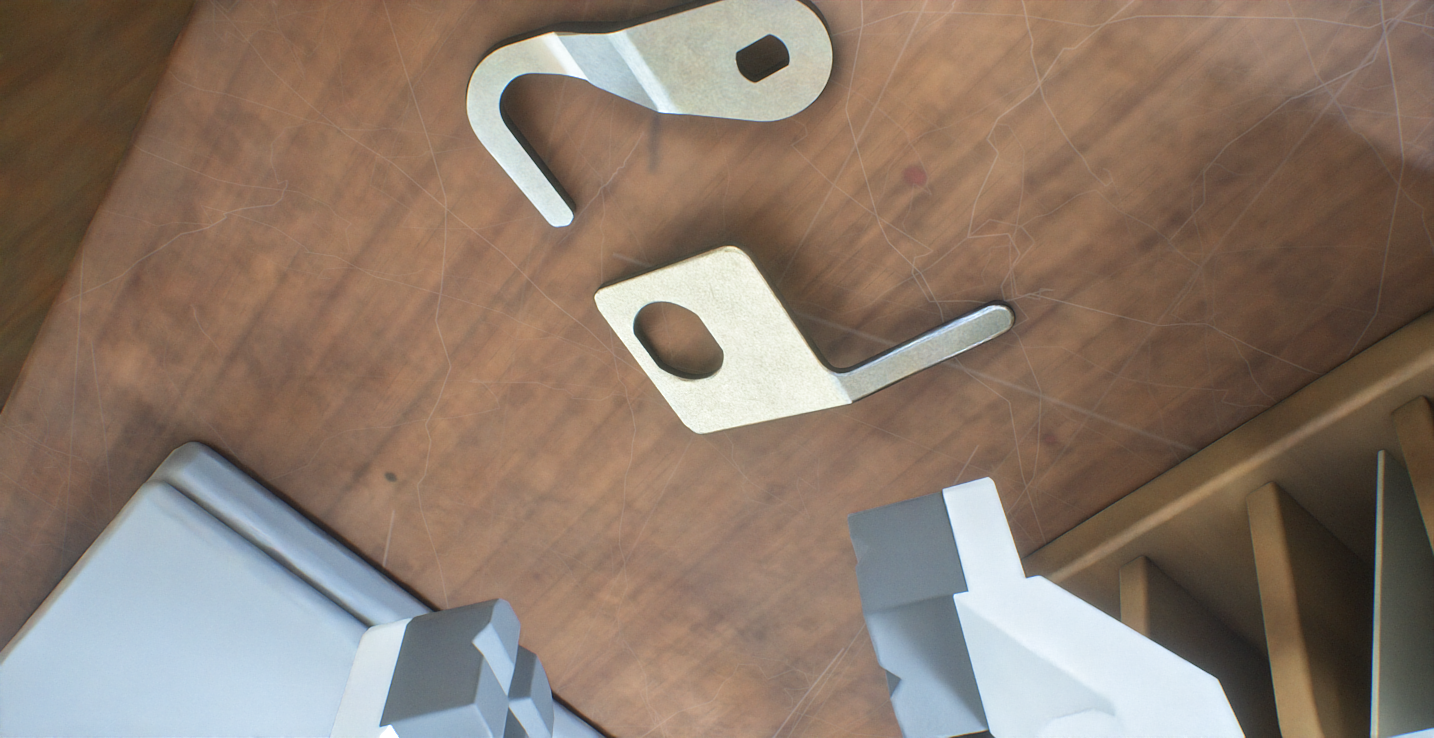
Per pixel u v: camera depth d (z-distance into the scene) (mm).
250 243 255
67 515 317
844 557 269
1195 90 197
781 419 251
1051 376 232
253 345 270
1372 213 202
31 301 586
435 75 224
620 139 223
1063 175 209
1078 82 200
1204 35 192
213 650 297
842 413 247
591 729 313
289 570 286
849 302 232
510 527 285
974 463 247
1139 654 101
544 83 220
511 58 213
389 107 230
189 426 289
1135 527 234
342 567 291
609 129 223
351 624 284
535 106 223
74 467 306
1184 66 195
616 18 211
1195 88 197
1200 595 238
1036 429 240
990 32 199
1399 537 202
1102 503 246
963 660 119
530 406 263
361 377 269
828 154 216
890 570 119
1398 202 200
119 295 271
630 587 288
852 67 207
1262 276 212
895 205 219
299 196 245
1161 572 235
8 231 493
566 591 294
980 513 122
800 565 273
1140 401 231
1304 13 187
